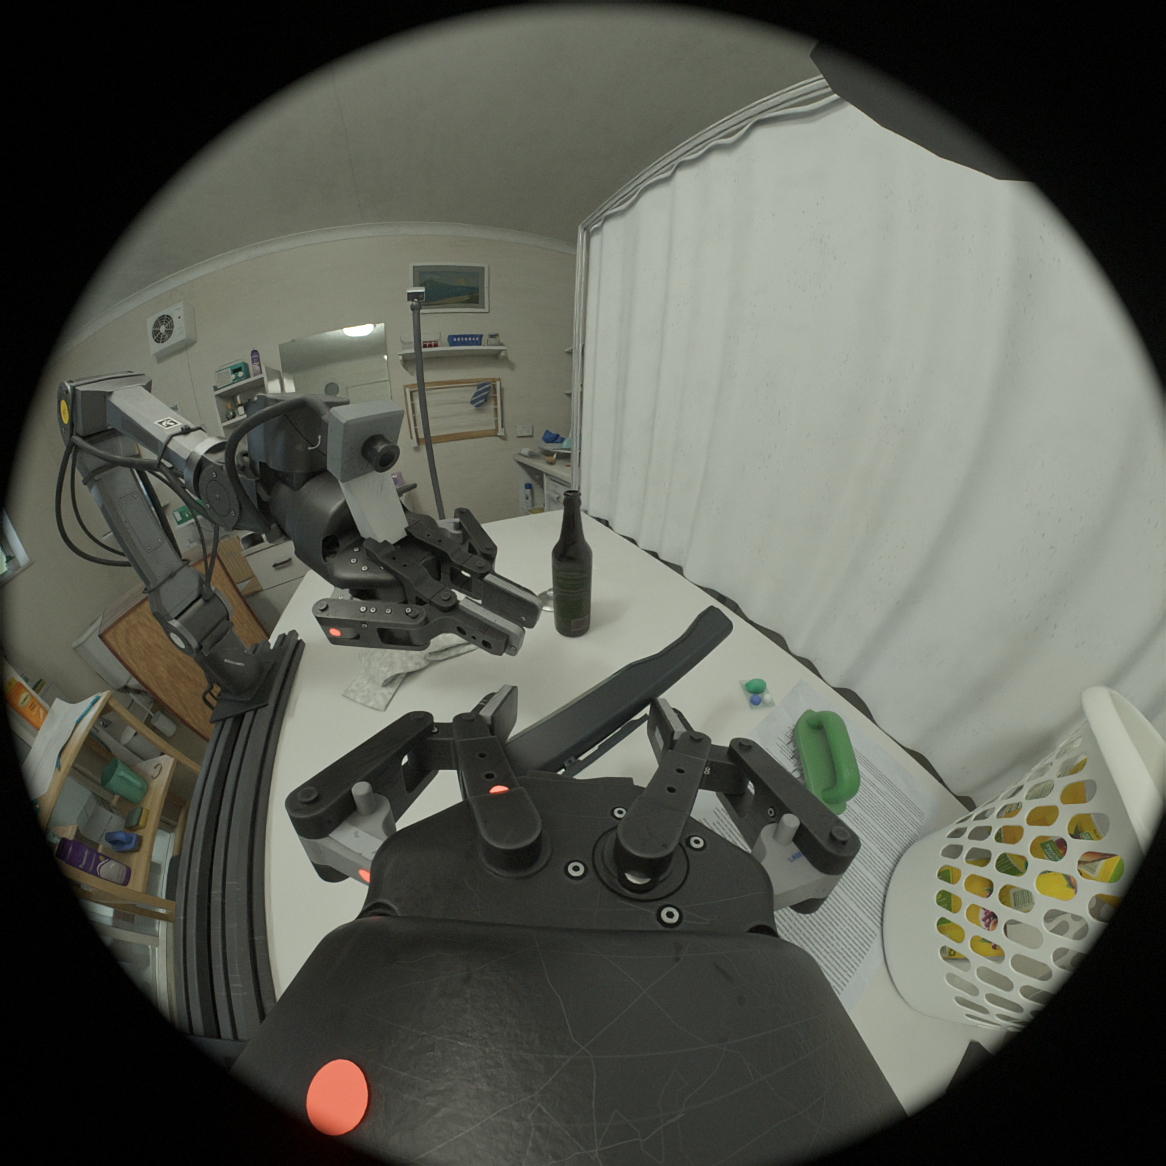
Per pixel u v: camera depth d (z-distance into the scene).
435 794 0.225
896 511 0.235
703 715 0.326
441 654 0.371
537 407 1.625
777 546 0.403
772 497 0.398
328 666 0.332
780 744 0.285
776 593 0.431
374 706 0.288
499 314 1.143
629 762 0.276
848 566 0.306
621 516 0.745
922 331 0.118
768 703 0.328
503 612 0.161
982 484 0.135
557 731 0.115
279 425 0.090
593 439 0.749
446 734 0.085
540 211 0.666
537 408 1.629
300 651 0.336
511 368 1.388
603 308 0.516
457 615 0.131
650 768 0.270
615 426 0.676
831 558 0.336
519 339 1.296
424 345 0.993
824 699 0.336
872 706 0.307
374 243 0.545
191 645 0.136
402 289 0.796
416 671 0.353
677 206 0.232
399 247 0.628
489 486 1.772
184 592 0.133
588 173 0.428
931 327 0.107
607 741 0.123
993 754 0.133
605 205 0.305
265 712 0.212
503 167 0.353
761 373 0.317
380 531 0.126
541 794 0.060
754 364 0.314
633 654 0.410
